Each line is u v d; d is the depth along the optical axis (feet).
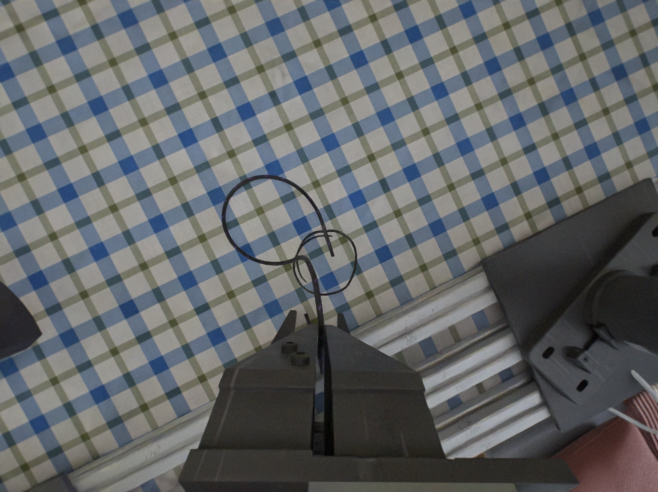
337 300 0.858
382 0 0.848
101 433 0.826
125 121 0.812
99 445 0.826
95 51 0.804
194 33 0.819
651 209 0.784
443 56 0.862
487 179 0.878
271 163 0.839
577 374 0.746
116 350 0.824
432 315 0.792
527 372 0.880
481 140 0.874
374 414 0.197
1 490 0.813
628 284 0.680
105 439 0.827
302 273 0.851
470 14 0.865
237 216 0.836
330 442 0.218
